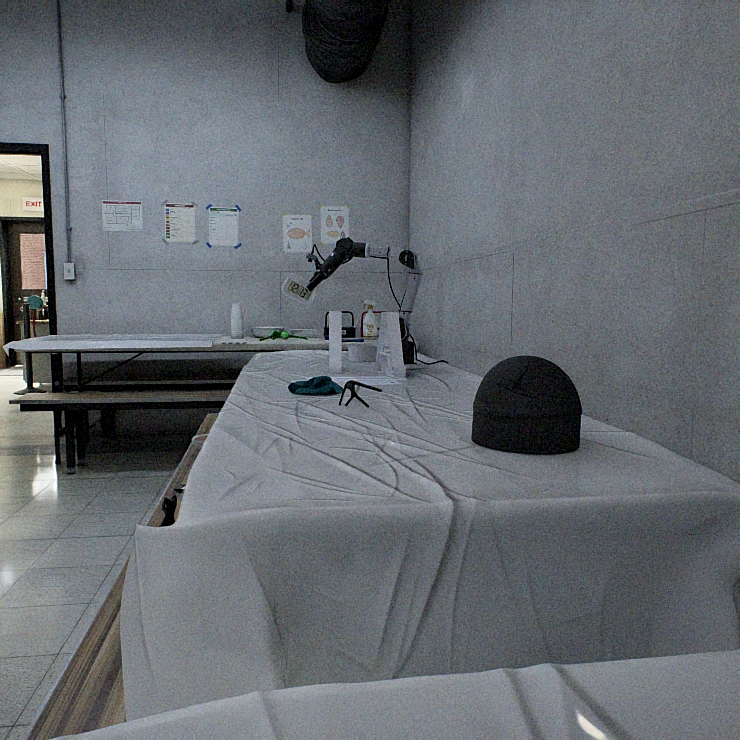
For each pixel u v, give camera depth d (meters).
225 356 4.719
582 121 2.067
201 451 1.026
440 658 0.784
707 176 1.470
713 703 0.395
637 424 1.766
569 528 0.791
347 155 4.688
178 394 3.753
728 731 0.375
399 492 0.851
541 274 2.400
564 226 2.204
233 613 0.723
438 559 0.773
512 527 0.780
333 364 2.263
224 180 4.585
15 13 4.282
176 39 4.440
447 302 3.734
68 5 4.322
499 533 0.779
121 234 4.526
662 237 1.644
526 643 0.802
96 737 0.343
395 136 4.722
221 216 4.608
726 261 1.410
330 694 0.372
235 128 4.558
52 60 4.344
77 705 0.874
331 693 0.373
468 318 3.325
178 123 4.501
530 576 0.796
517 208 2.633
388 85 4.676
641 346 1.743
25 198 8.993
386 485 0.882
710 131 1.458
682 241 1.563
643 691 0.400
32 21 4.302
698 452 1.510
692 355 1.529
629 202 1.796
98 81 4.399
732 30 1.385
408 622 0.777
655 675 0.413
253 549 0.735
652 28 1.679
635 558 0.817
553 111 2.283
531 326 2.499
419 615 0.779
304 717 0.358
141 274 4.574
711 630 0.819
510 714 0.373
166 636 0.736
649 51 1.693
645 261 1.721
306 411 1.477
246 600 0.725
